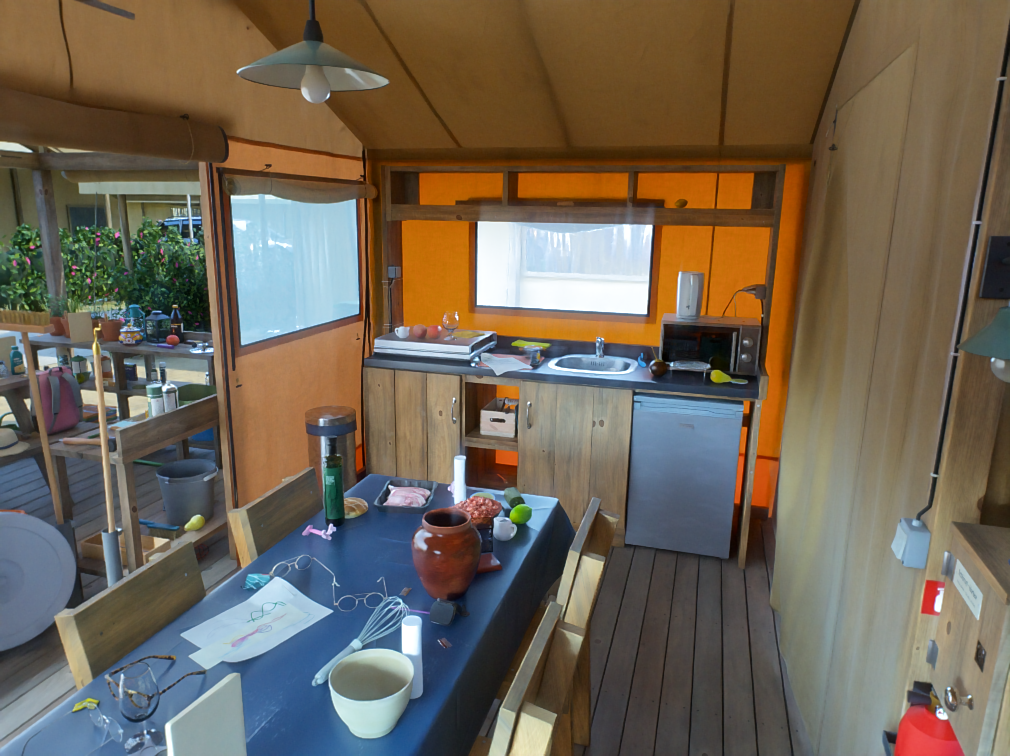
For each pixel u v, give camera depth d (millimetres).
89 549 3129
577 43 3085
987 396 1175
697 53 3023
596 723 2454
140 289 8264
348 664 1391
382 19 3071
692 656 2836
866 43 2479
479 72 3395
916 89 1744
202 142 2831
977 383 1175
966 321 1171
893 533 1645
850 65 2714
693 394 3464
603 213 3768
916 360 1585
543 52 3192
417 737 1321
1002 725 933
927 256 1553
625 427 3569
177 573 1819
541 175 4119
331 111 3970
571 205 3856
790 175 3732
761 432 4064
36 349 5113
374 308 4620
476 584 1872
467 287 4397
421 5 2954
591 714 2498
